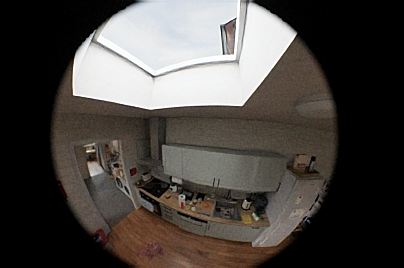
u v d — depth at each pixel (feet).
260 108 1.857
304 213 1.347
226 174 3.710
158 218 4.938
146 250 2.219
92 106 1.585
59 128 1.154
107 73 1.225
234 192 4.629
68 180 1.334
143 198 4.686
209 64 2.090
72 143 1.746
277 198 2.580
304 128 2.796
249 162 3.311
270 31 0.297
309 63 0.219
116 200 5.335
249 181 3.339
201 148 4.490
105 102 1.522
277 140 3.578
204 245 3.061
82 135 2.240
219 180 3.821
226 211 4.033
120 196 6.019
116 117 4.094
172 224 4.612
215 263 1.825
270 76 0.617
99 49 0.778
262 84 0.819
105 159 9.398
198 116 4.766
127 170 4.951
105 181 7.227
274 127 3.598
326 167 1.923
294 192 1.732
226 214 3.809
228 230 3.057
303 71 0.324
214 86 2.130
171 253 2.394
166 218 4.590
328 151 1.896
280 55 0.329
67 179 1.299
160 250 2.431
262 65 0.656
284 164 2.663
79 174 1.928
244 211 3.455
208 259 2.110
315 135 2.440
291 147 3.237
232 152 3.850
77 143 1.985
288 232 1.542
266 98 1.192
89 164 9.228
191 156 4.237
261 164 3.093
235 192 4.606
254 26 0.477
